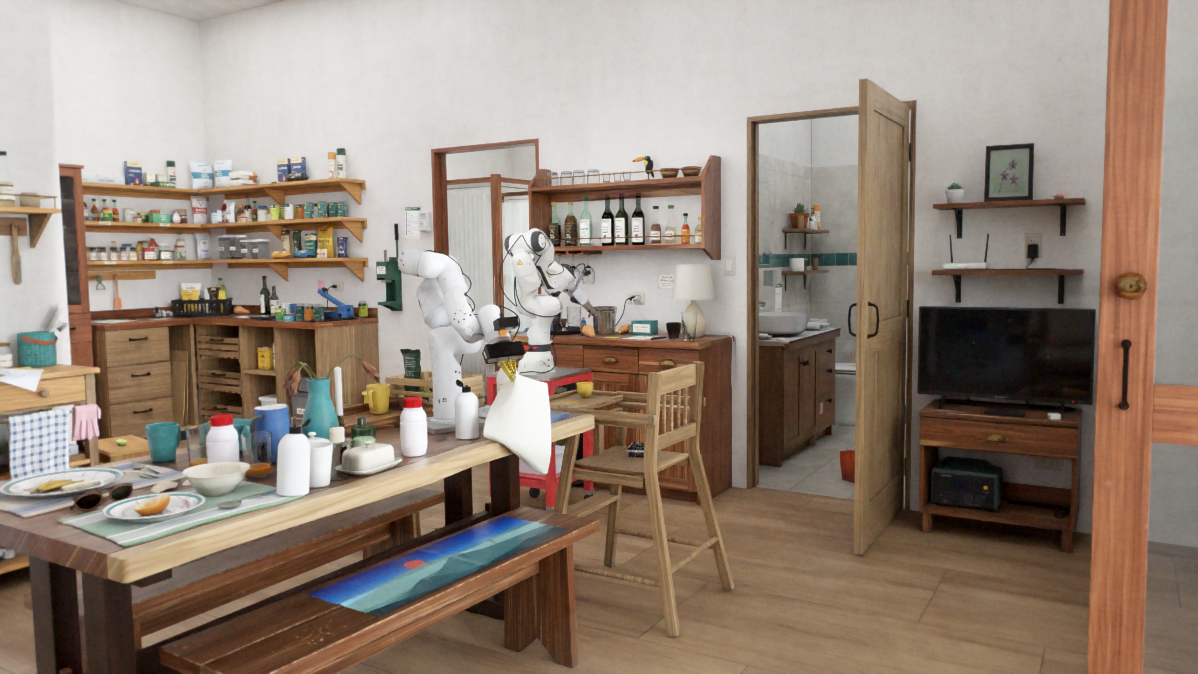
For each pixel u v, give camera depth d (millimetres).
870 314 3755
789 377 5443
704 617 3161
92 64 6340
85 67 6298
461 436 2682
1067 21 3930
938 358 4124
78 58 6255
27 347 3783
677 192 4966
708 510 3380
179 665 1903
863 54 4398
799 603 3276
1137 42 1910
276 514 1945
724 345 4790
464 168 9932
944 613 3166
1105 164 1958
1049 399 3896
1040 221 4048
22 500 2050
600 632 3047
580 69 5252
